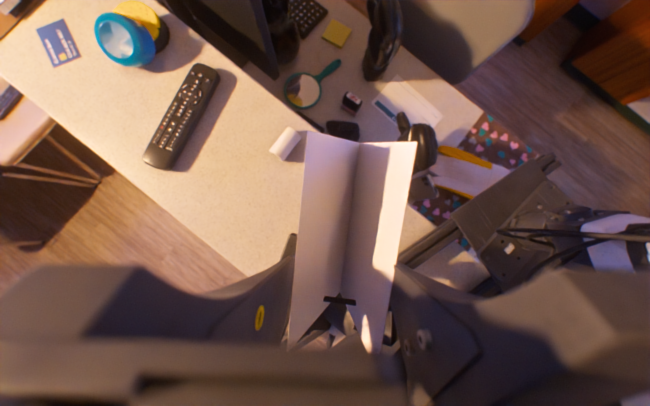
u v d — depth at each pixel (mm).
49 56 450
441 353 72
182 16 603
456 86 1620
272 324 106
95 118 446
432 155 546
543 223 369
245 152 456
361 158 177
